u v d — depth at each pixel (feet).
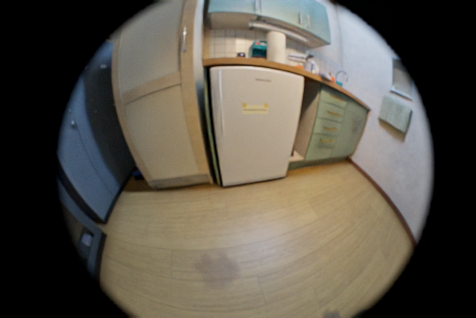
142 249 1.322
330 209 2.279
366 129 2.791
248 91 1.641
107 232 1.161
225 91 1.568
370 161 2.855
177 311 0.519
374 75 1.287
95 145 1.213
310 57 1.508
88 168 0.955
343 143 3.153
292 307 0.712
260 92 1.685
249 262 1.519
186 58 1.120
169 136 1.931
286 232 1.968
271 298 0.932
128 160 2.927
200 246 1.711
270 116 2.007
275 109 1.933
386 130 1.789
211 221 2.184
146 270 0.987
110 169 1.917
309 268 1.279
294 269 1.327
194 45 1.033
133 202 2.251
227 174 2.657
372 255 0.889
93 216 1.026
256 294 1.018
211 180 2.979
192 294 0.907
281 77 1.545
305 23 1.001
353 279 0.713
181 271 1.229
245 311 0.745
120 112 1.183
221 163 2.431
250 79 1.510
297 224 2.089
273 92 1.716
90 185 0.985
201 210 2.390
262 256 1.605
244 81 1.517
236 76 1.439
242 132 2.103
